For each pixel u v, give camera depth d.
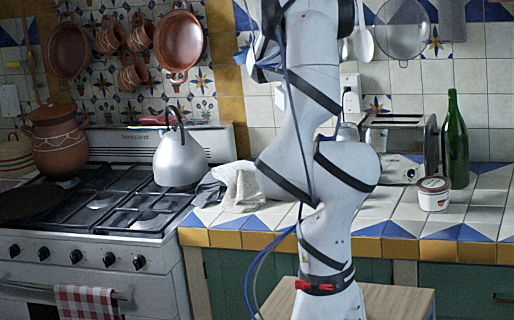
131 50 2.867
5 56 3.184
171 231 2.466
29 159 3.072
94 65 3.035
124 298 2.446
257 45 2.051
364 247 2.246
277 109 2.811
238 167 2.608
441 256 2.167
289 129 1.647
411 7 2.483
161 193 2.684
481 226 2.187
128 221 2.597
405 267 2.232
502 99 2.503
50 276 2.621
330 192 1.634
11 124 3.288
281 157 1.646
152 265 2.445
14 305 2.736
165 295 2.460
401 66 2.593
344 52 2.605
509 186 2.402
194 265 2.502
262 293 2.450
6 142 3.124
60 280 2.609
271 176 1.648
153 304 2.491
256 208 2.488
